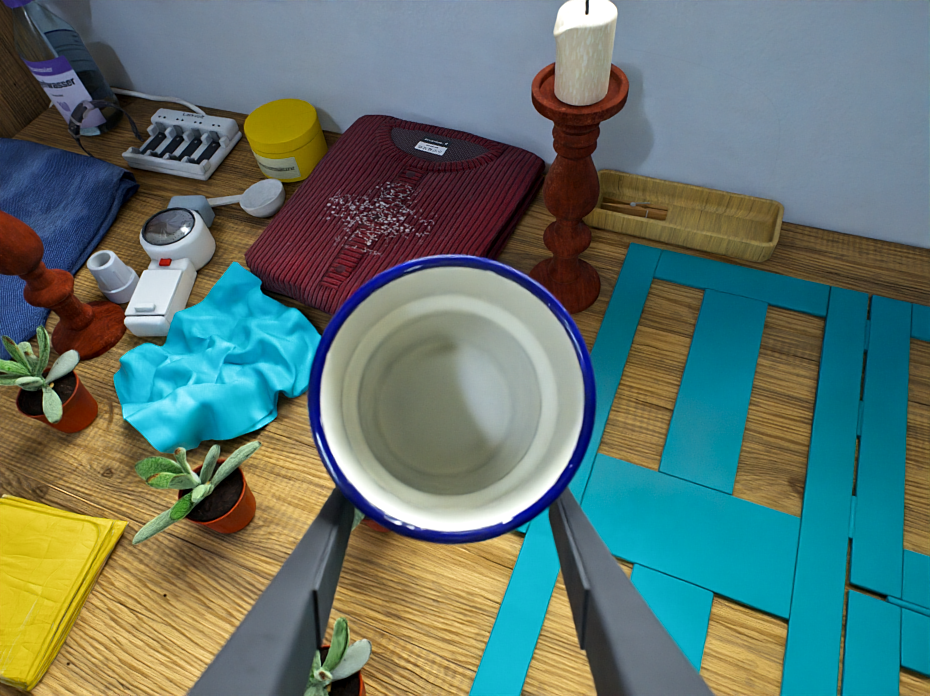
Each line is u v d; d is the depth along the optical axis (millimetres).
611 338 606
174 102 906
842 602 459
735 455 528
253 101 861
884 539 481
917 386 556
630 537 497
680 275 643
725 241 640
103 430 600
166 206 778
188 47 828
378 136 738
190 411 547
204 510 492
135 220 768
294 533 527
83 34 889
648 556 488
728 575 475
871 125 574
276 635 131
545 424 213
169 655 481
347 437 202
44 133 887
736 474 524
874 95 554
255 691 117
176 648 483
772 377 572
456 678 455
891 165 596
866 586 464
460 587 490
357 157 720
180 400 549
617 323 615
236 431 566
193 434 562
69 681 477
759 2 531
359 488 176
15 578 515
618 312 623
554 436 204
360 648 417
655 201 706
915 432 532
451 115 748
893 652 439
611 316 621
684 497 512
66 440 598
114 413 610
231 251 724
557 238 582
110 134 874
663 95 626
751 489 515
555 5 597
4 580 515
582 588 151
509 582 485
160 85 910
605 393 572
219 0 748
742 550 485
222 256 721
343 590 497
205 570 515
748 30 551
